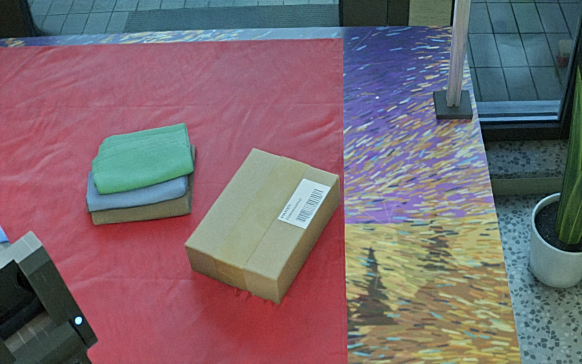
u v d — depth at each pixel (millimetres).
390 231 1116
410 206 1151
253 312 1006
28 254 465
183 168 1139
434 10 1896
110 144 1198
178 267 1052
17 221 1091
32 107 1275
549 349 1987
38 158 1189
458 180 1191
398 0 1881
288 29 1452
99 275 1032
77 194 1138
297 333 986
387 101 1316
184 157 1155
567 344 1998
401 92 1333
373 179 1188
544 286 2136
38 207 1111
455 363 962
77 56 1380
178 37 1427
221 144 1229
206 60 1379
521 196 2378
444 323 1006
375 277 1057
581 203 1905
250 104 1298
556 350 1984
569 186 1917
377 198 1160
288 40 1426
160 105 1289
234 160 1205
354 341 982
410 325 1002
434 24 1925
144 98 1302
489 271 1069
